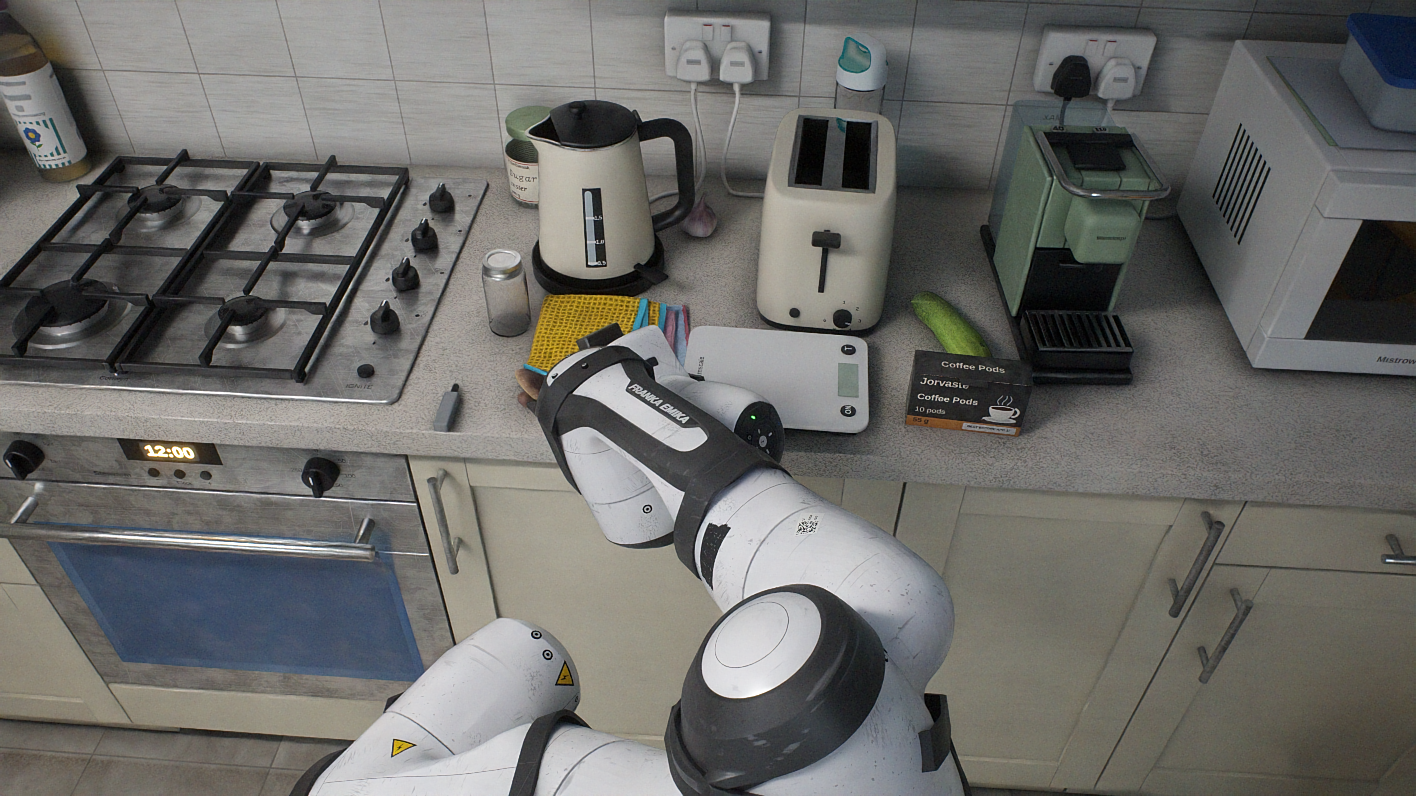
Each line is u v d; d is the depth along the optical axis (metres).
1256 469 1.179
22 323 1.335
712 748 0.518
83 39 1.546
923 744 0.540
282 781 1.855
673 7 1.457
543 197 1.343
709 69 1.451
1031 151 1.267
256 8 1.497
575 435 0.854
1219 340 1.348
